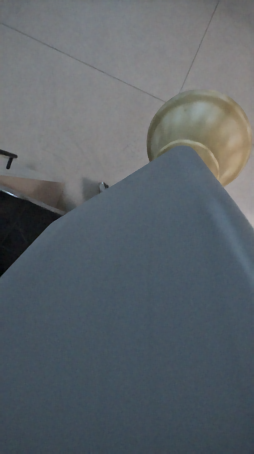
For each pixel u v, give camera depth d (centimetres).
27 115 101.2
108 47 98.2
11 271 7.1
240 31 98.6
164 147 15.4
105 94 100.8
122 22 97.0
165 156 6.4
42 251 6.7
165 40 98.4
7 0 94.9
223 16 97.6
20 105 100.6
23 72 98.8
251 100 102.5
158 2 96.3
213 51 99.4
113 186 7.5
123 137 103.4
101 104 101.3
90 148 103.7
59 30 96.9
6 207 27.5
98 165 104.8
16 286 5.9
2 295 6.1
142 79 100.3
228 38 98.8
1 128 101.7
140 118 102.5
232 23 98.1
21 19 96.0
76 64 98.8
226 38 98.8
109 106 101.5
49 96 100.3
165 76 100.3
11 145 102.8
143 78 100.2
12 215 27.6
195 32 98.2
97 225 5.4
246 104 102.7
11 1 95.0
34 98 100.3
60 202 106.7
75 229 6.3
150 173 6.0
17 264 7.3
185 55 99.3
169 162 5.7
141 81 100.4
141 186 5.6
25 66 98.5
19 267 6.9
